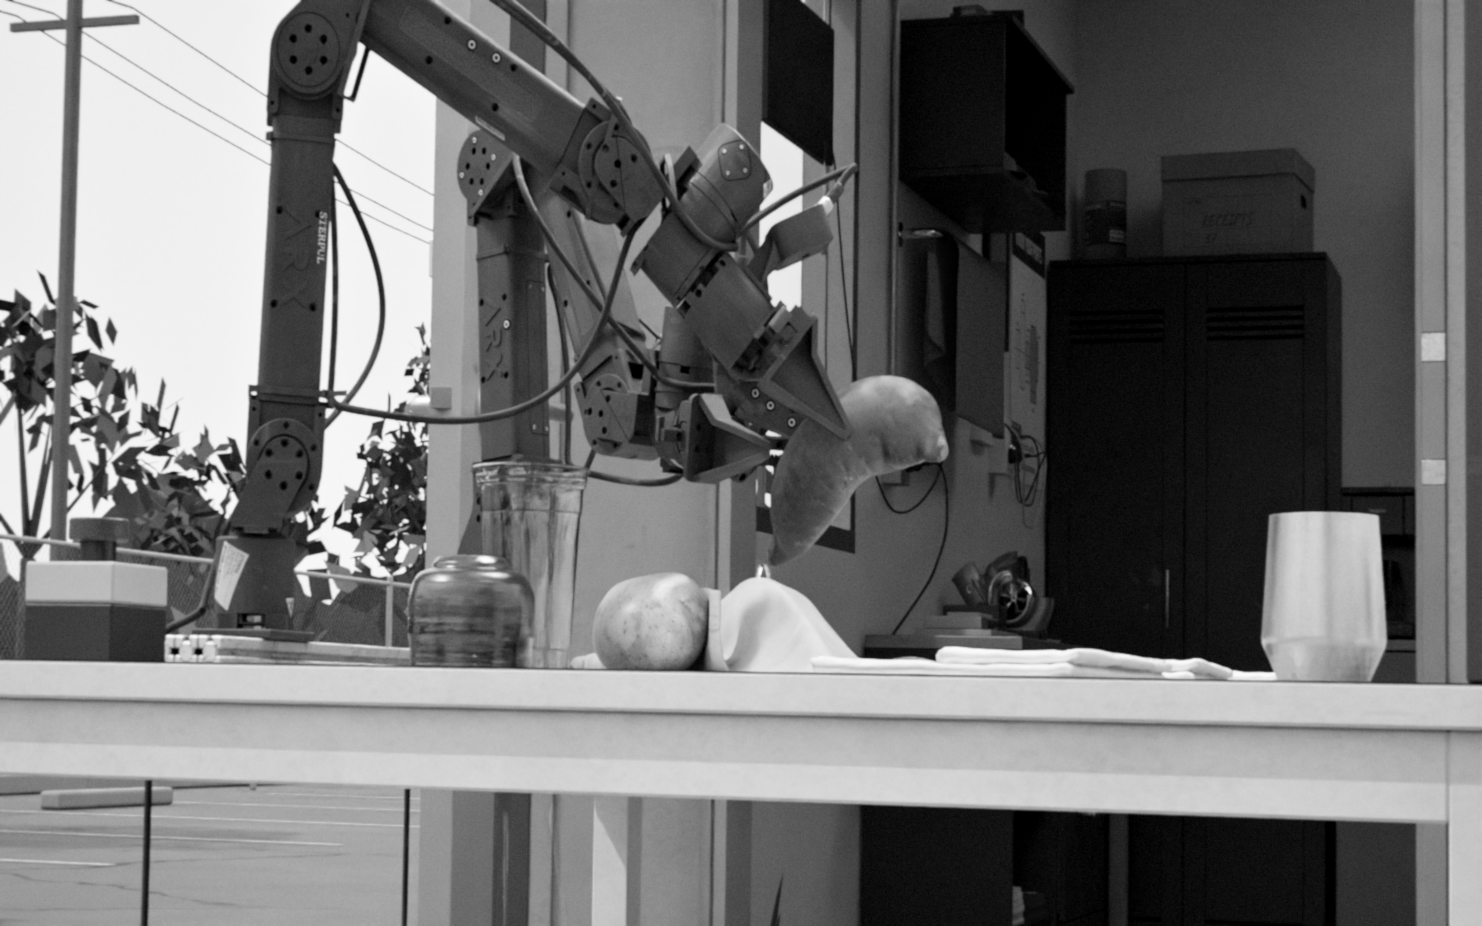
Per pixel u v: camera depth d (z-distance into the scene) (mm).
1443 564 3657
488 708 1581
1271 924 7917
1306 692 1411
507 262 2514
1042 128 6813
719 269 2146
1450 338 3686
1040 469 7687
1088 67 8284
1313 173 7959
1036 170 6811
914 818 5790
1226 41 8154
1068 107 8151
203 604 2113
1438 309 3682
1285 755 1422
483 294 2531
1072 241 8197
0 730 1693
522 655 1961
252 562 2068
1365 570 1899
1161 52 8215
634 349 2351
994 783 1474
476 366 3080
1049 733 1466
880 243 6040
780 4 5340
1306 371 7548
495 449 2508
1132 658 1836
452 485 3039
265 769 1627
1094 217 8076
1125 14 8258
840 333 5822
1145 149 8210
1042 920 6080
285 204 2095
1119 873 7104
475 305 3079
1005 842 5724
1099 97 8266
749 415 2207
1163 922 7569
